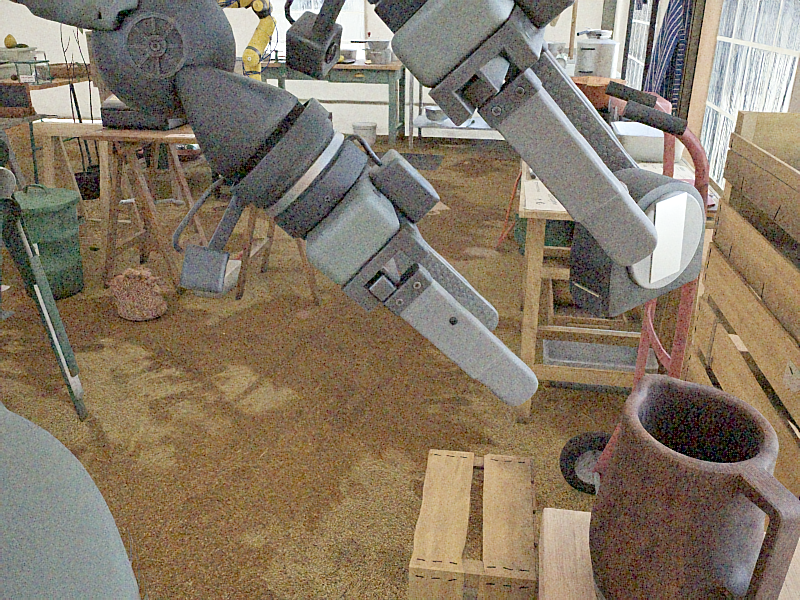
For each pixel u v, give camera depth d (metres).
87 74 5.321
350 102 7.267
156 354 2.796
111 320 3.084
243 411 2.419
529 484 1.212
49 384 2.570
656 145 2.598
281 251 3.942
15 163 3.655
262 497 2.003
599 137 0.386
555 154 0.315
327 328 3.032
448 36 0.291
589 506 1.980
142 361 2.741
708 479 0.463
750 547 0.492
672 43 3.132
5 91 3.511
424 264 0.473
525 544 1.077
